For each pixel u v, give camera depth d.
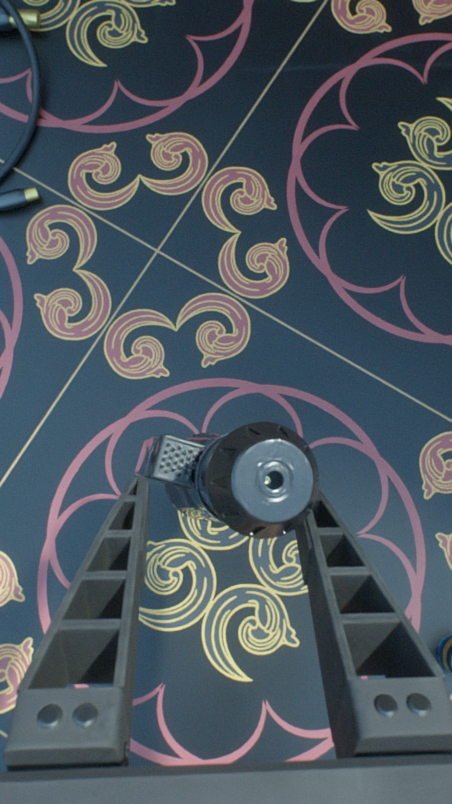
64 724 0.122
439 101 0.346
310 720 0.288
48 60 0.348
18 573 0.298
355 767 0.112
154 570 0.299
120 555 0.173
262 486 0.159
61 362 0.317
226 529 0.303
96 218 0.331
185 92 0.345
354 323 0.322
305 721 0.288
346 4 0.357
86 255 0.327
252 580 0.299
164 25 0.353
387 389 0.316
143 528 0.173
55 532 0.302
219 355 0.318
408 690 0.131
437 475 0.309
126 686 0.134
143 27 0.353
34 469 0.307
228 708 0.288
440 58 0.351
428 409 0.315
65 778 0.109
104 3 0.355
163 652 0.292
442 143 0.341
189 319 0.322
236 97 0.345
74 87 0.345
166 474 0.191
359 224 0.332
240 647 0.293
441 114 0.345
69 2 0.355
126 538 0.170
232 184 0.336
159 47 0.350
